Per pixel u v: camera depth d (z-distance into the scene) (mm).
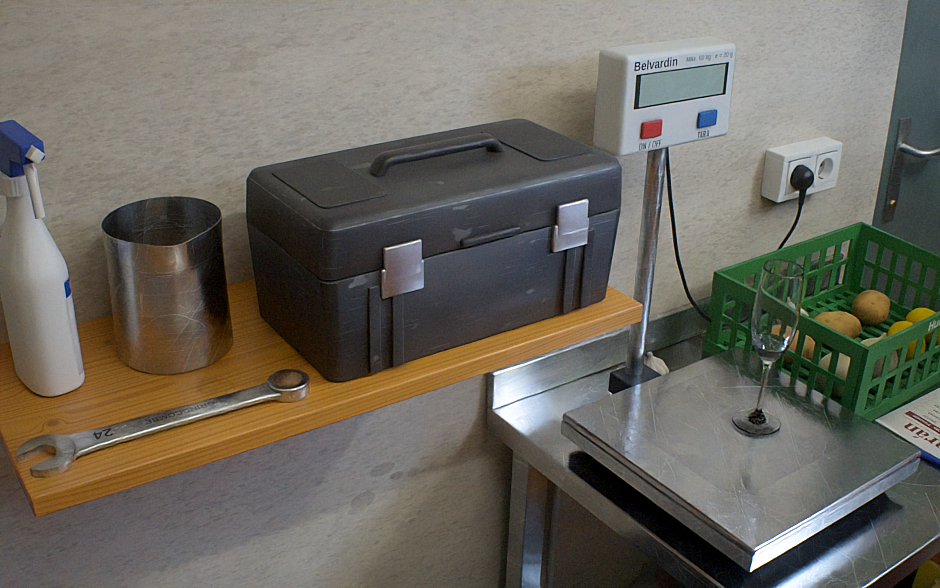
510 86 1324
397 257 976
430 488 1526
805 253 1756
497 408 1518
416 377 1029
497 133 1166
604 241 1141
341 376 1007
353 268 959
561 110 1389
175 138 1088
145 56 1031
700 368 1510
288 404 976
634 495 1342
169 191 1108
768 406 1422
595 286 1165
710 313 1657
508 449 1592
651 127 1294
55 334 938
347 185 1009
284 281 1031
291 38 1121
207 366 1030
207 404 950
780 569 1213
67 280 935
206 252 987
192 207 1057
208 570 1342
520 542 1598
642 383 1468
